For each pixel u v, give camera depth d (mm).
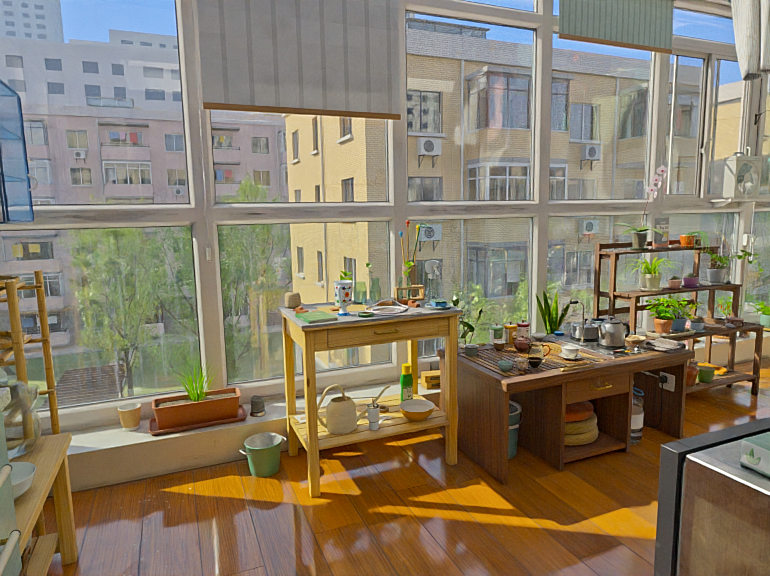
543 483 2284
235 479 2372
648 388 2846
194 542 1917
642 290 3124
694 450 1217
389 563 1781
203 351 2712
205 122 2574
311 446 2174
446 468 2436
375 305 2496
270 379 2887
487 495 2196
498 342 2716
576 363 2439
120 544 1914
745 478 1068
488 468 2375
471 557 1804
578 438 2514
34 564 1653
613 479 2307
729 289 3381
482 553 1824
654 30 3530
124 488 2312
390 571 1741
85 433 2478
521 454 2561
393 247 3059
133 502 2196
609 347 2648
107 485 2334
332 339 2155
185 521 2051
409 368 2667
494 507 2106
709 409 3086
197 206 2607
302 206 2815
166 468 2428
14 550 1063
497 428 2283
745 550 1065
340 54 2721
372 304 2526
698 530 1160
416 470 2422
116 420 2581
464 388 2524
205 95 2492
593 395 2415
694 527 1169
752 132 4148
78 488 2292
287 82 2633
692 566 1181
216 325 2713
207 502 2185
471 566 1758
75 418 2509
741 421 2904
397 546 1871
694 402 3201
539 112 3343
